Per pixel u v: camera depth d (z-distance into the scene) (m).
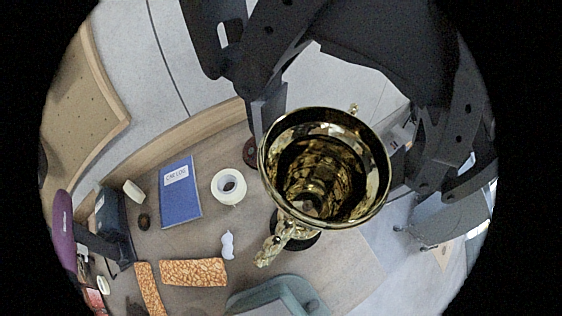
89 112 0.105
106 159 0.199
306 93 0.393
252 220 0.218
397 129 1.416
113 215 0.177
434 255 0.526
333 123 0.084
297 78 0.339
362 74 0.435
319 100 0.441
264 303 0.090
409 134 1.363
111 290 0.094
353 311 0.539
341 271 0.160
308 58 0.303
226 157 0.286
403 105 1.082
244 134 0.315
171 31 0.136
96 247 0.090
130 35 0.093
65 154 0.080
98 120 0.129
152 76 0.174
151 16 0.092
